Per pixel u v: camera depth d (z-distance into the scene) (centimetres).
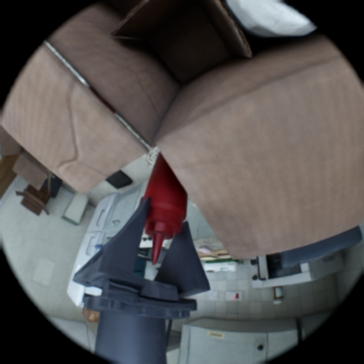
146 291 7.0
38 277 123.4
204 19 10.7
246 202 8.0
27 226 140.8
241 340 48.1
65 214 188.5
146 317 7.1
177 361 50.4
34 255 134.0
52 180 178.9
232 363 39.2
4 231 101.9
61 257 173.9
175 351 54.8
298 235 8.3
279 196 7.2
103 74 5.8
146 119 8.2
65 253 183.4
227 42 10.9
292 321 50.3
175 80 16.4
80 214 212.4
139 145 7.2
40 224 162.7
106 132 6.7
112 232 149.4
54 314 111.1
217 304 93.4
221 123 6.2
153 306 6.8
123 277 6.5
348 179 5.3
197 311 96.9
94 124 6.3
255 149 6.3
